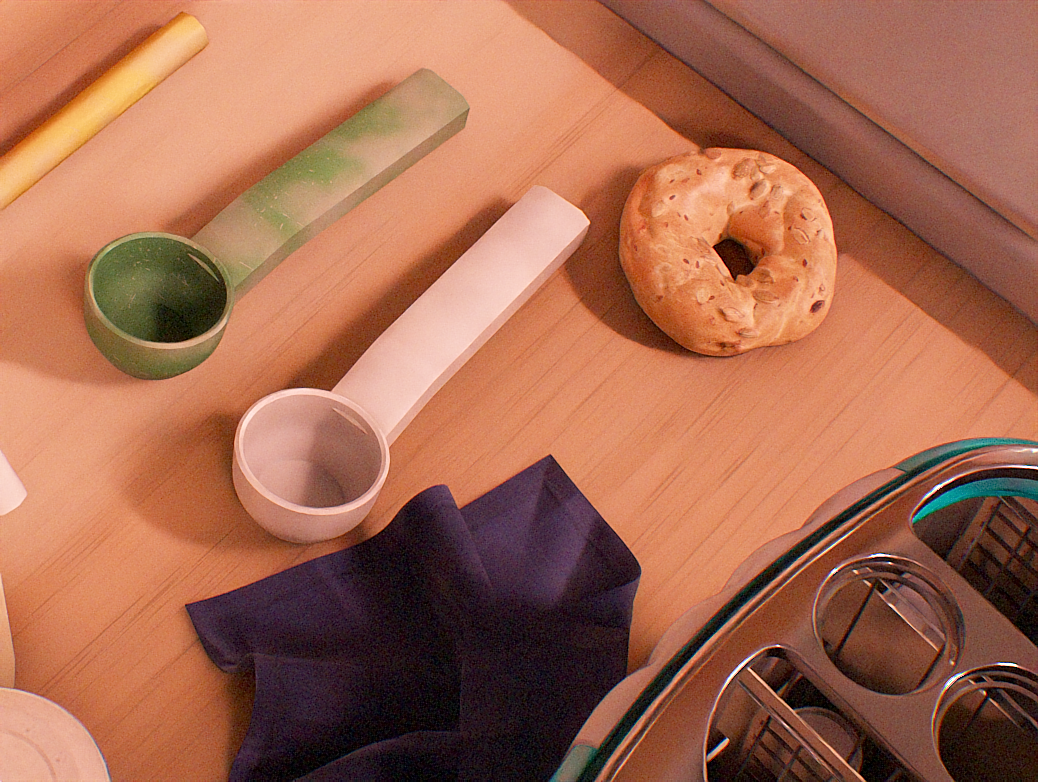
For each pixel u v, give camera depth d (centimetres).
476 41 104.3
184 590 90.3
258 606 89.9
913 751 64.6
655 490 93.3
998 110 95.8
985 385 96.3
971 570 77.8
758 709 70.5
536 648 85.7
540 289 97.8
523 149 101.4
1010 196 93.7
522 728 84.6
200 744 87.1
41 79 102.3
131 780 86.3
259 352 95.8
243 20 104.4
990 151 94.8
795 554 69.7
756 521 92.7
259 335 96.2
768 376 96.1
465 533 87.9
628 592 88.9
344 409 91.3
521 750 84.3
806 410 95.4
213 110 101.8
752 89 100.0
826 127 98.0
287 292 97.3
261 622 89.6
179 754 86.9
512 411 94.8
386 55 103.7
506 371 95.8
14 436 93.4
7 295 96.7
